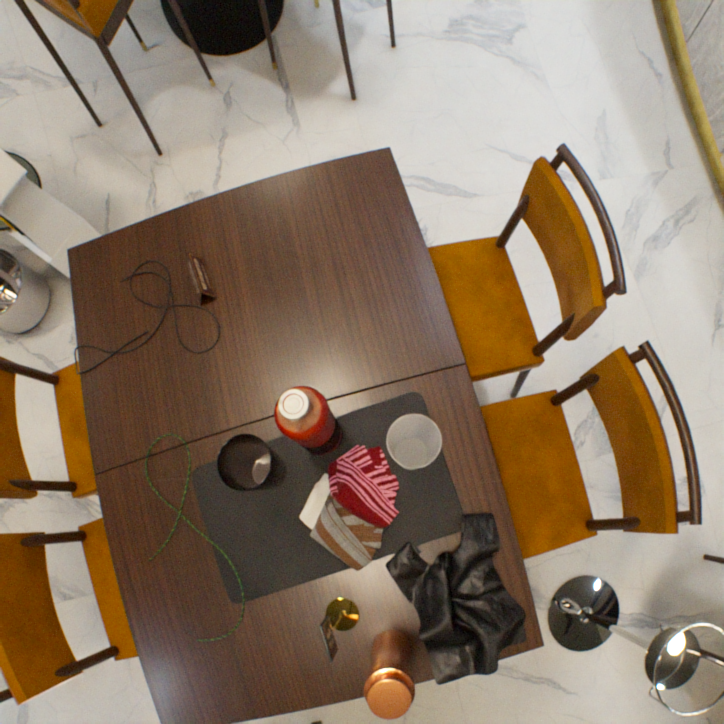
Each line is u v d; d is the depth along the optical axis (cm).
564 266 97.3
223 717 86.5
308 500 86.1
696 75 162.4
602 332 167.3
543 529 116.1
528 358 118.6
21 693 81.9
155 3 177.0
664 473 84.2
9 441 100.1
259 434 89.6
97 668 160.4
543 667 160.4
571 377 166.3
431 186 171.0
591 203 83.6
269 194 92.7
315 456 88.9
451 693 160.0
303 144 172.5
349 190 92.7
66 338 168.0
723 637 160.5
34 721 159.0
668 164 172.1
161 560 88.3
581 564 162.5
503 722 159.3
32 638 90.7
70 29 176.3
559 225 93.0
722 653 160.2
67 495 164.2
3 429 99.0
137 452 89.5
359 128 172.9
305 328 90.8
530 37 175.8
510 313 119.3
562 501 116.5
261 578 87.7
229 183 171.6
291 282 91.4
